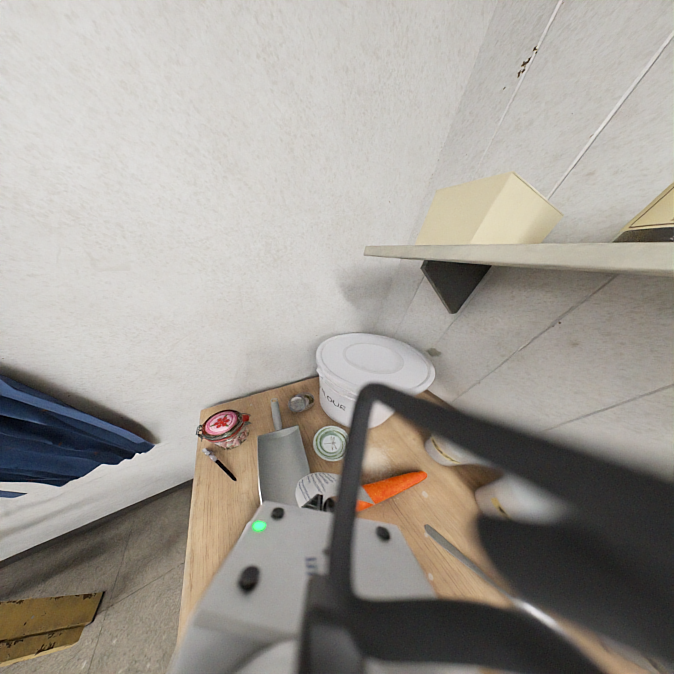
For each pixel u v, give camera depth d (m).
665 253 0.094
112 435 0.412
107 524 0.741
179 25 0.166
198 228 0.266
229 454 0.397
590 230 0.236
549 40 0.223
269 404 0.533
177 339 0.364
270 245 0.325
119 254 0.247
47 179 0.187
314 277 0.411
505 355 0.353
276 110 0.225
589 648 0.218
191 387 0.466
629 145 0.200
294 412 0.513
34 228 0.203
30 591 0.591
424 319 0.486
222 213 0.267
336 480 0.151
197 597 0.233
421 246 0.205
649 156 0.193
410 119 0.293
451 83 0.285
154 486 0.731
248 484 0.348
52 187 0.192
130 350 0.338
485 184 0.156
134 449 0.462
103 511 0.683
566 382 0.292
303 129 0.246
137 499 0.740
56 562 0.647
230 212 0.270
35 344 0.271
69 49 0.153
